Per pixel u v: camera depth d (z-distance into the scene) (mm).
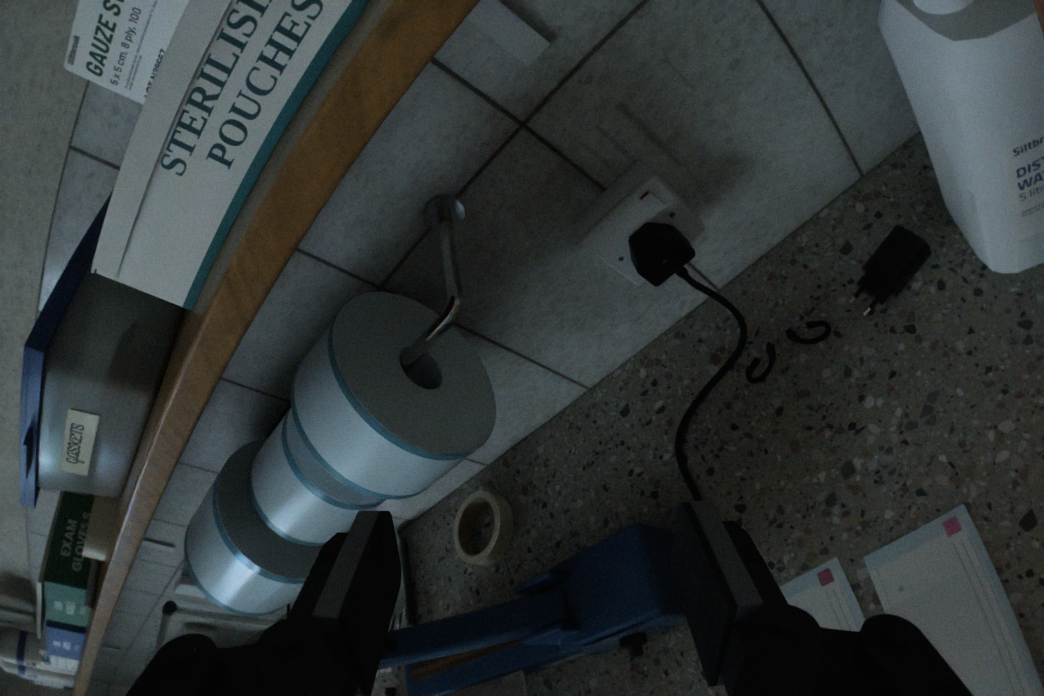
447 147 398
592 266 522
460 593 743
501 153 411
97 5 155
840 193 487
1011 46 184
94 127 311
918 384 388
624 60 361
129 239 229
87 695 1684
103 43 171
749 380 513
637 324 600
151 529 784
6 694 1441
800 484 446
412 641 527
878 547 377
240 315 204
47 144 313
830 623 384
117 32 168
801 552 425
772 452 476
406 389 389
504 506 715
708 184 463
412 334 430
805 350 479
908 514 366
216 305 197
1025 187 257
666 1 326
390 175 408
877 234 449
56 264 389
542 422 721
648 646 505
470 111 378
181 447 263
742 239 522
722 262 544
